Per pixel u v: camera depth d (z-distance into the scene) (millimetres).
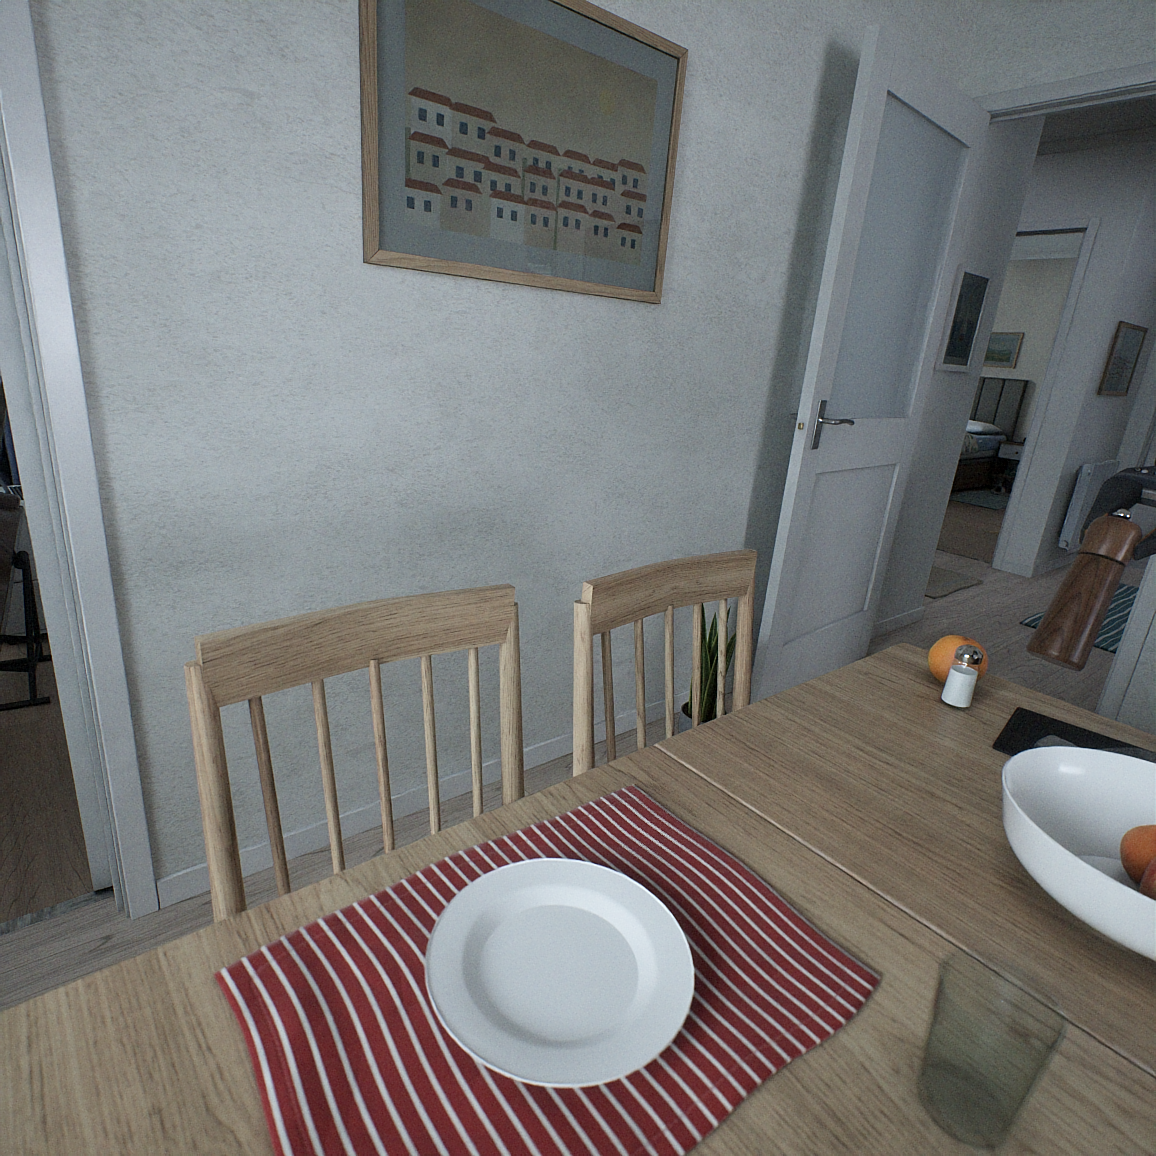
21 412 1165
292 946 503
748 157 1875
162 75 1069
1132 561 5062
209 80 1107
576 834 642
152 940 1378
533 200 1506
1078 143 3916
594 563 1963
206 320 1201
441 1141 390
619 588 976
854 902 592
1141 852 619
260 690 738
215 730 709
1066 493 4405
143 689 1314
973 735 883
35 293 1041
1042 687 2847
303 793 1595
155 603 1283
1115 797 695
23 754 1912
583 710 970
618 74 1545
